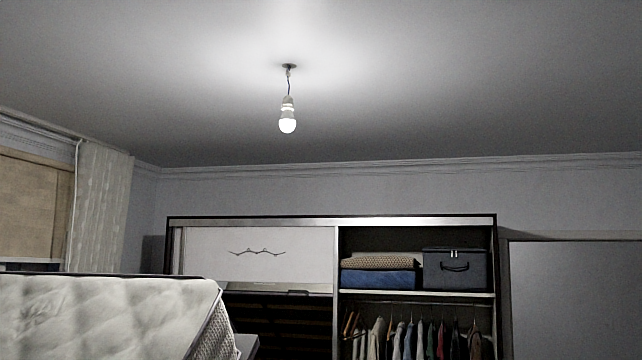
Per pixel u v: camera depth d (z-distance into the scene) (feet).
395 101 7.479
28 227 9.240
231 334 4.633
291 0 4.712
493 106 7.622
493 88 6.874
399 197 11.632
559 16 4.913
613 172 10.593
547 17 4.937
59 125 9.116
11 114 8.265
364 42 5.555
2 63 6.329
